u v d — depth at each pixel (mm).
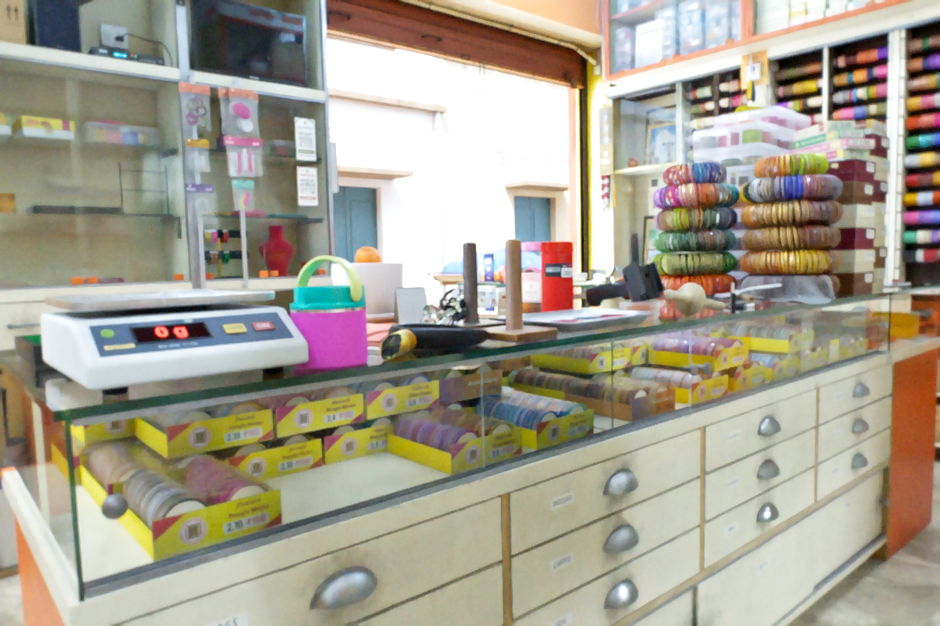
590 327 1278
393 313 1515
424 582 1002
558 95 11261
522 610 1144
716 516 1566
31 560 1014
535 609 1173
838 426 2000
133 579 740
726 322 1549
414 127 9392
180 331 802
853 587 2174
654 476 1382
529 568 1150
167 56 2777
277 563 846
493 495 1086
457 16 4152
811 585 1943
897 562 2339
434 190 9673
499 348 1073
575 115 5064
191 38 3018
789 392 1772
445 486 1025
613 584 1309
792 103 3885
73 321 769
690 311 1523
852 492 2148
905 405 2391
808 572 1924
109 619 722
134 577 741
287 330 876
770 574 1765
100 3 2775
